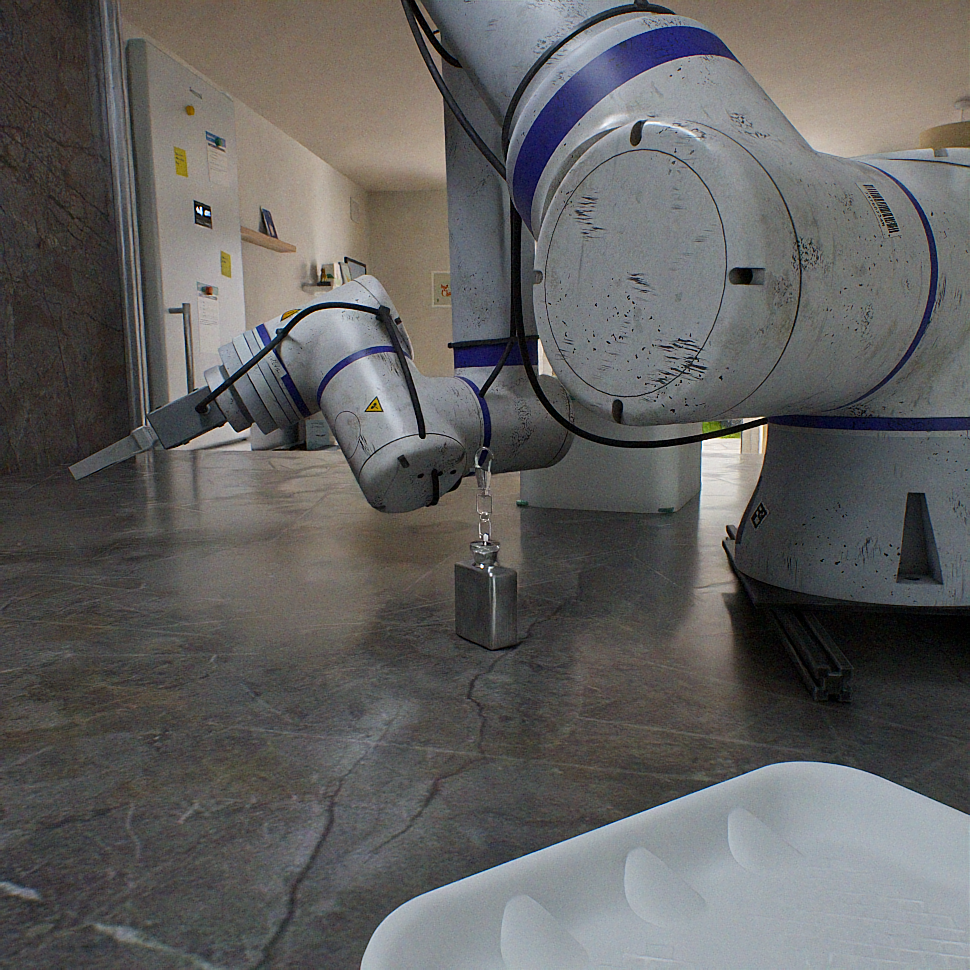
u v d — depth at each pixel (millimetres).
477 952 269
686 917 290
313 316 837
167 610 666
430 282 7181
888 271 476
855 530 579
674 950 275
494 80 572
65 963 277
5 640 599
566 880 294
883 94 4653
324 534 951
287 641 589
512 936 273
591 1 535
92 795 383
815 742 428
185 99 2605
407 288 7212
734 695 488
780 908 295
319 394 828
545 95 508
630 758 412
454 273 871
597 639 586
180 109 2574
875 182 496
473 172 841
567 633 600
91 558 847
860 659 544
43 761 417
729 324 417
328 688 504
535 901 285
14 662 555
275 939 287
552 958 269
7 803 378
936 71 4293
